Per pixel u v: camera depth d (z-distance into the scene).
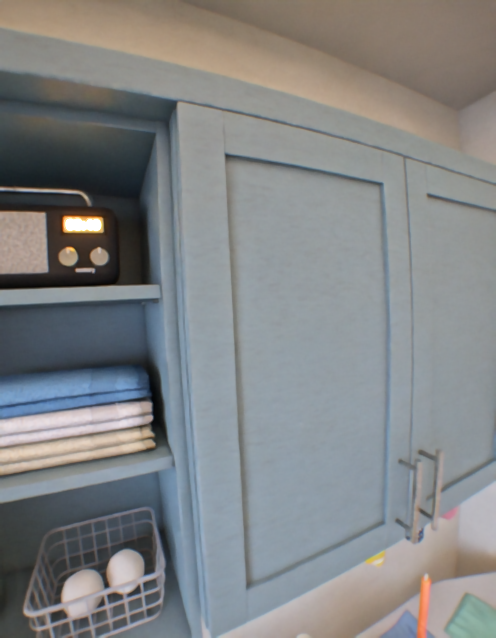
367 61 0.864
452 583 0.929
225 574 0.388
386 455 0.514
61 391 0.388
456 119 1.106
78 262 0.419
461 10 0.681
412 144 0.510
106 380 0.424
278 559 0.431
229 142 0.371
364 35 0.768
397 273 0.499
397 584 1.052
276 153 0.399
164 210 0.390
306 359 0.437
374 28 0.744
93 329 0.597
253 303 0.400
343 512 0.481
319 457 0.454
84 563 0.567
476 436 0.643
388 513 0.516
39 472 0.373
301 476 0.442
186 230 0.353
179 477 0.408
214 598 0.382
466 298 0.603
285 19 0.718
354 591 0.957
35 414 0.382
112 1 0.599
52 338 0.567
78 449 0.392
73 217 0.416
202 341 0.365
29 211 0.395
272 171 0.406
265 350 0.409
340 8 0.687
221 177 0.368
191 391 0.367
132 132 0.378
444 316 0.572
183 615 0.457
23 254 0.392
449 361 0.584
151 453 0.425
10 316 0.537
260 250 0.401
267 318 0.409
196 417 0.365
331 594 0.913
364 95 0.899
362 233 0.474
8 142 0.369
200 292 0.362
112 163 0.459
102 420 0.406
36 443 0.380
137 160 0.456
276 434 0.421
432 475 0.579
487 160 1.036
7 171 0.448
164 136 0.386
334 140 0.438
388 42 0.790
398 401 0.511
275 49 0.766
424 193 0.526
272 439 0.418
